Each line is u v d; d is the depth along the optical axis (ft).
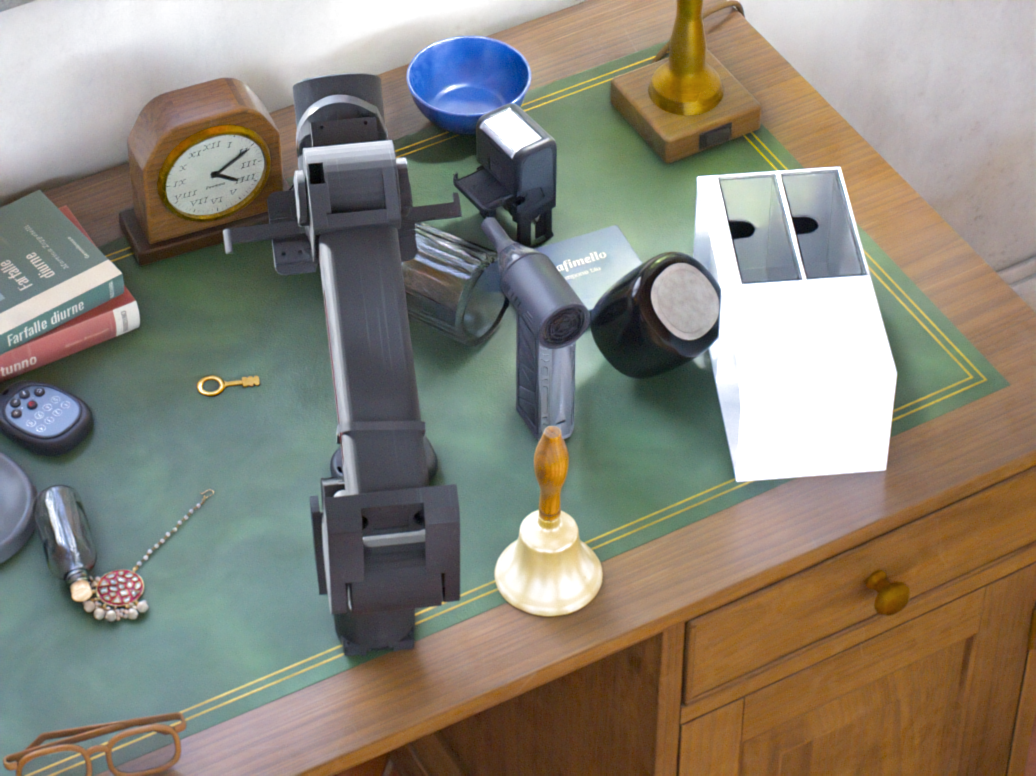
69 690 7.442
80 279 8.339
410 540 6.484
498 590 7.660
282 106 9.231
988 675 8.692
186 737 7.322
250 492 7.943
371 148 6.711
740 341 7.824
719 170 8.880
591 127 9.045
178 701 7.408
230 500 7.923
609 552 7.748
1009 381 8.180
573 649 7.505
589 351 8.316
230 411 8.174
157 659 7.513
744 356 7.781
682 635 7.818
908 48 10.497
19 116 8.757
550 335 7.782
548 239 8.670
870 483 7.908
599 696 8.401
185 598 7.665
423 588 6.472
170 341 8.388
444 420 8.128
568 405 7.986
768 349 7.798
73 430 8.069
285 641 7.548
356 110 6.928
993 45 10.714
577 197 8.806
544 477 7.419
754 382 7.708
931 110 10.751
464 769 9.739
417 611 7.613
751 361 7.766
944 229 8.658
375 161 6.679
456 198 7.300
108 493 7.952
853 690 8.384
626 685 8.118
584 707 8.540
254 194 8.625
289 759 7.263
